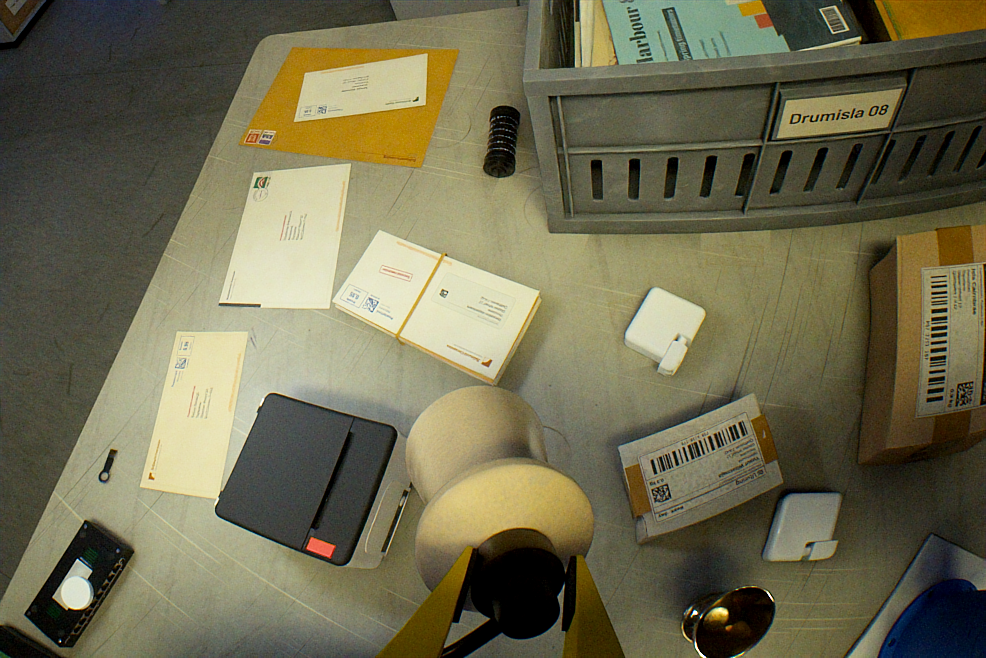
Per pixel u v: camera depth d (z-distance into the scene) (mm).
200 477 589
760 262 484
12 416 1586
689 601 271
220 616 444
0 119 3024
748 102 428
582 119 522
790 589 213
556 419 485
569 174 570
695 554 306
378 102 941
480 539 149
